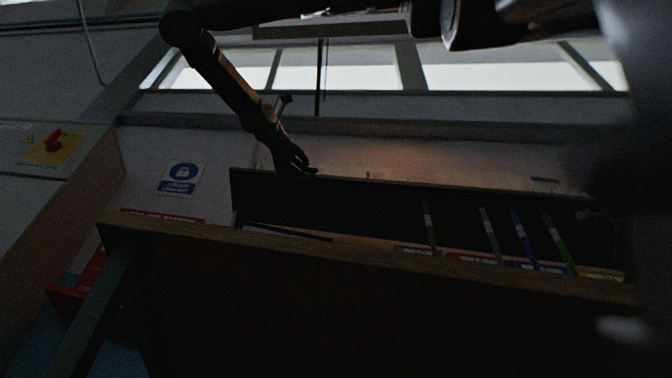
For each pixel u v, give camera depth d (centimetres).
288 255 55.9
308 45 323.3
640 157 8.3
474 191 120.9
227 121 223.6
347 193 137.4
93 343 55.4
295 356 69.8
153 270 69.3
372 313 56.7
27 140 190.5
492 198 120.2
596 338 9.0
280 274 58.8
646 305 8.4
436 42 287.9
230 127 225.2
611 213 74.5
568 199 112.6
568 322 46.0
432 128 185.9
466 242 132.0
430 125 186.0
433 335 54.9
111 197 193.5
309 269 56.0
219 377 84.5
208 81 93.9
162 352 83.0
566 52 249.0
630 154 8.5
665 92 11.4
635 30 12.6
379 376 64.6
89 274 156.9
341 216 144.0
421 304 52.4
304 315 62.3
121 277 62.2
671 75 11.2
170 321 78.2
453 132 183.6
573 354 48.4
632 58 12.7
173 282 69.9
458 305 50.3
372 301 55.3
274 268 58.5
